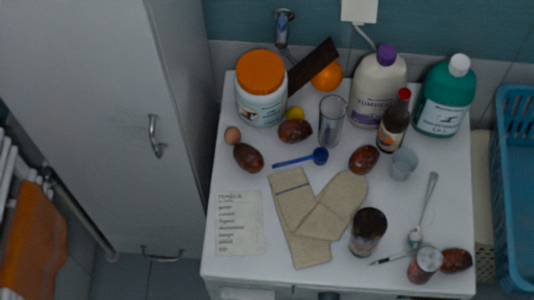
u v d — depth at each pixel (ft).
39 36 3.458
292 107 5.124
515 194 5.749
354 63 5.412
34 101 4.148
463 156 5.039
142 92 3.936
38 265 5.012
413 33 4.962
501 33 4.849
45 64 3.720
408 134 5.119
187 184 5.229
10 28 3.405
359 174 4.880
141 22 3.282
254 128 5.148
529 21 4.681
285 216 4.824
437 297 4.717
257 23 5.021
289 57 5.200
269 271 4.681
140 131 4.425
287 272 4.677
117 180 5.281
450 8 4.645
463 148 5.067
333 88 5.141
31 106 4.215
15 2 3.190
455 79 4.432
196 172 5.171
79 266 7.006
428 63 5.312
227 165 5.021
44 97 4.088
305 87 5.297
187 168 4.935
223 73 5.724
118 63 3.655
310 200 4.872
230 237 4.785
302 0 4.721
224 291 4.896
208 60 5.373
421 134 5.119
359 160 4.834
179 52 4.120
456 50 5.109
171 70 3.917
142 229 6.417
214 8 4.890
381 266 4.689
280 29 4.665
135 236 6.662
